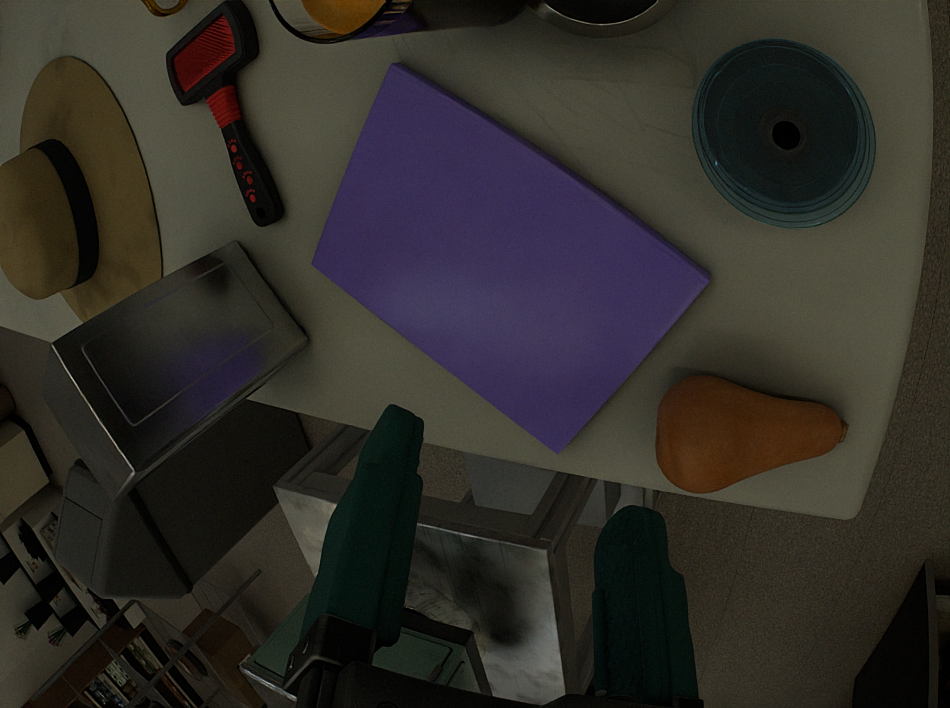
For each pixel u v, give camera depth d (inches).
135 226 21.10
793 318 12.33
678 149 11.83
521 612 28.09
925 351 35.28
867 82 9.07
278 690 24.67
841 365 12.21
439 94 13.18
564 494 28.18
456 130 13.47
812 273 11.65
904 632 41.29
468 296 15.58
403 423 6.39
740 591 53.80
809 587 49.69
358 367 19.28
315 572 35.64
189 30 15.77
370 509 5.42
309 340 19.75
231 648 98.67
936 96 26.88
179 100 16.53
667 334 14.04
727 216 12.03
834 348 12.13
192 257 20.71
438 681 24.49
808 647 53.15
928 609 36.97
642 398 15.18
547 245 13.91
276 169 16.94
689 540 53.70
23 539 140.95
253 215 17.49
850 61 9.04
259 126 16.44
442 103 13.27
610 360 14.61
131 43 17.13
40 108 21.06
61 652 166.59
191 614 141.47
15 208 18.50
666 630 6.03
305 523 33.05
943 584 41.83
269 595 104.13
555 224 13.56
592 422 16.24
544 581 26.14
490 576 27.67
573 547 60.91
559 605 27.36
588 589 63.15
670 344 14.12
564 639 29.02
